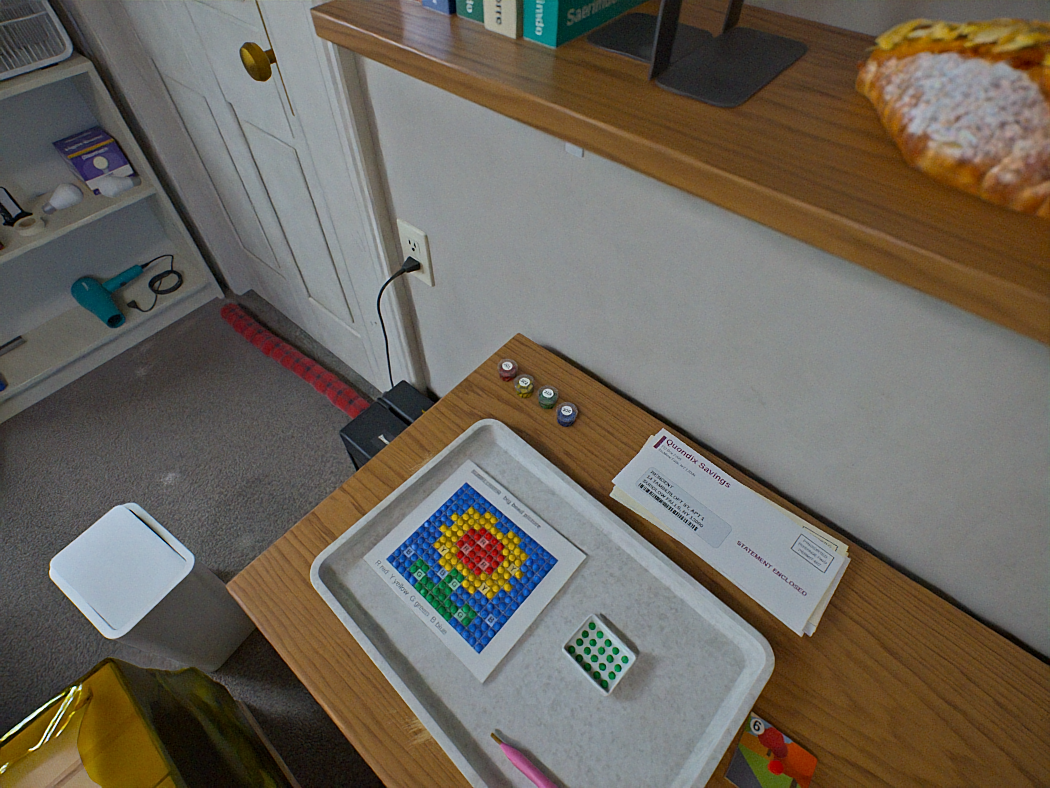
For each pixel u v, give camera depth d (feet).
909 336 1.524
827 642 1.830
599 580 1.948
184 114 4.506
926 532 1.896
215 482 4.912
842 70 1.075
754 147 0.902
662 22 0.968
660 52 1.016
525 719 1.689
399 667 1.773
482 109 2.082
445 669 1.776
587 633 1.827
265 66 2.839
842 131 0.931
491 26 1.198
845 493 2.036
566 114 0.991
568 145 1.900
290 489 4.865
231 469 4.992
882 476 1.876
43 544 4.568
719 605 1.836
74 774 2.383
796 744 1.640
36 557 4.501
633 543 1.993
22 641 4.107
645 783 1.589
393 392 4.043
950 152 0.783
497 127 2.086
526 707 1.709
